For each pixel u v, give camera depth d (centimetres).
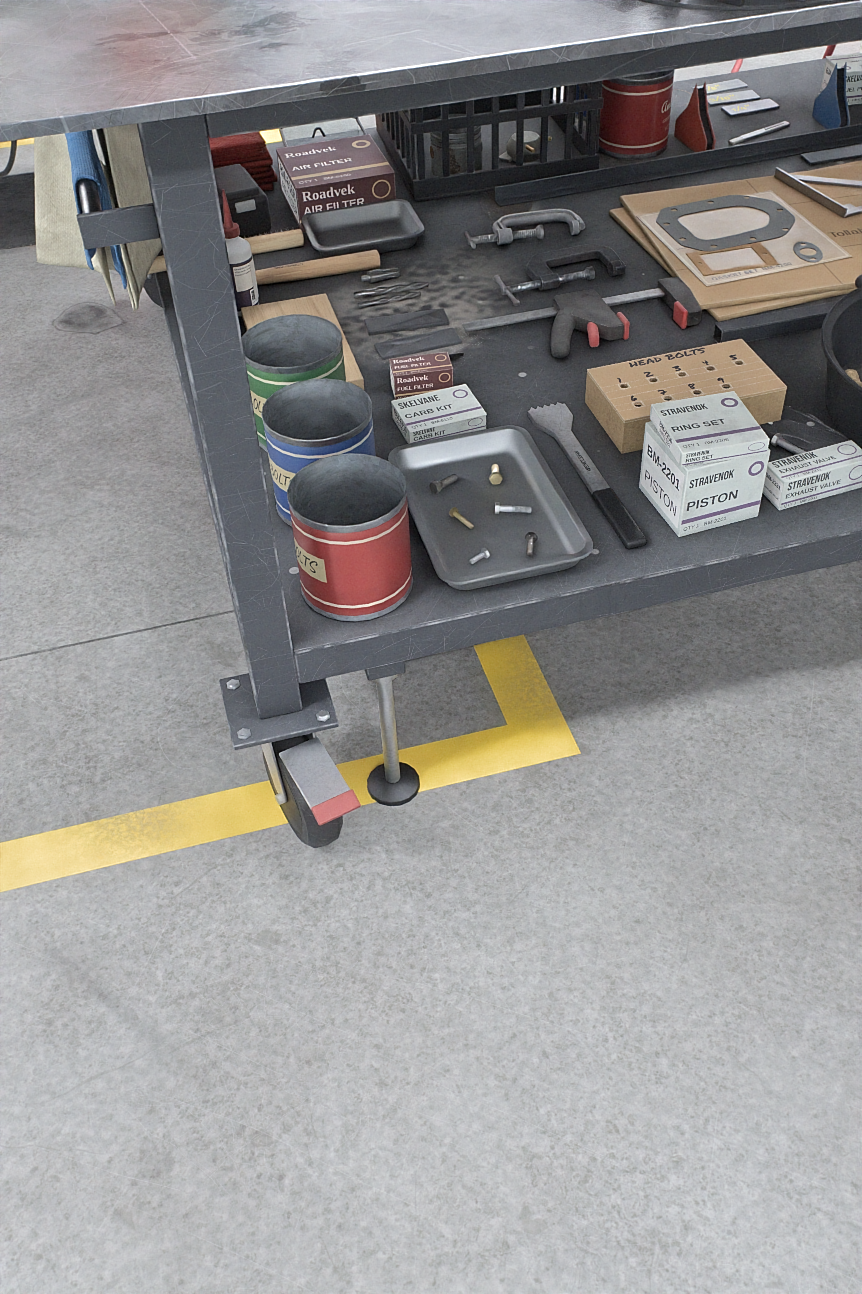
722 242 189.2
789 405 160.1
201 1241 116.1
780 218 194.0
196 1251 115.5
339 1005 133.1
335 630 133.0
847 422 152.3
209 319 102.7
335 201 200.4
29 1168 121.9
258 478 114.8
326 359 148.2
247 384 107.8
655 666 167.8
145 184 185.9
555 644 171.8
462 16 91.8
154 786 156.4
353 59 86.3
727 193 201.9
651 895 141.4
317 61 86.4
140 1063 129.3
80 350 235.2
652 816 149.5
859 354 166.9
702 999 131.7
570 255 188.7
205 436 110.2
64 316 244.9
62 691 169.3
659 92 209.6
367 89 85.1
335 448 136.9
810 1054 126.8
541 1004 132.1
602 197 206.6
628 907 140.4
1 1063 130.0
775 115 227.8
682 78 321.1
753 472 138.7
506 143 222.4
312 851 147.9
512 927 139.1
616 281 185.8
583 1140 121.4
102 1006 134.3
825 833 146.6
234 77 84.8
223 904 143.1
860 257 184.3
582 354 171.3
